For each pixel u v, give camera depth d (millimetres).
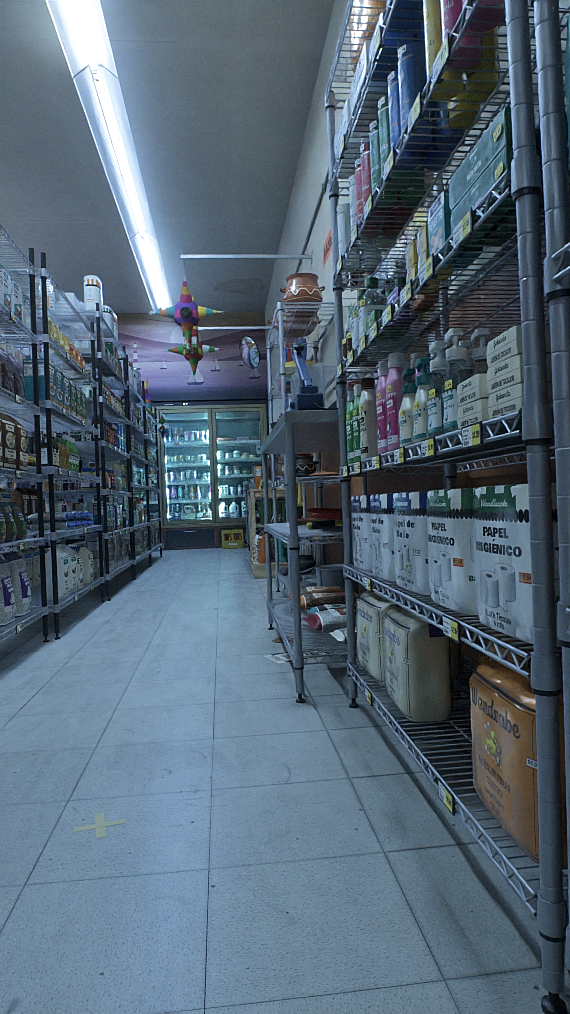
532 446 727
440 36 1015
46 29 3621
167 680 2256
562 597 671
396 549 1355
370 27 1614
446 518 1044
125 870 1070
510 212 883
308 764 1484
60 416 3587
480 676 969
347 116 1672
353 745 1589
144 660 2566
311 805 1281
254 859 1091
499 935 872
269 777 1421
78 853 1129
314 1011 753
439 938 872
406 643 1347
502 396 825
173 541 9146
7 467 2588
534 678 732
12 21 3545
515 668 779
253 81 4170
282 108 4475
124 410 5550
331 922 917
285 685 2139
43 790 1393
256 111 4499
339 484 3952
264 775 1433
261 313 9273
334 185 1866
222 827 1206
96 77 3903
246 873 1050
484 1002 755
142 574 5917
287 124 4672
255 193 5712
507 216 878
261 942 880
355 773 1424
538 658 726
